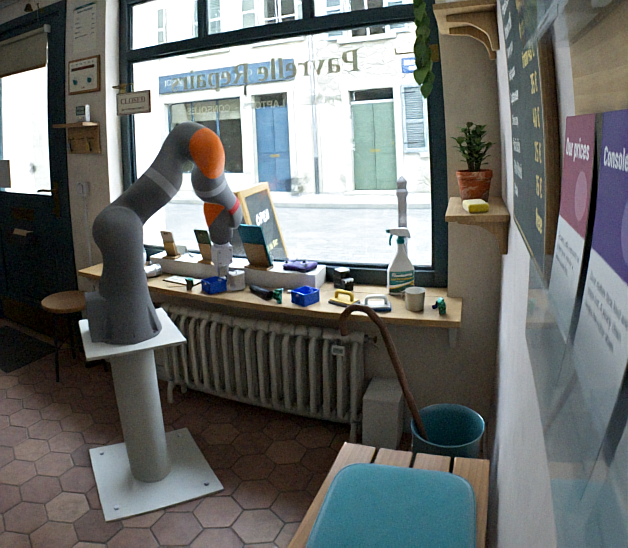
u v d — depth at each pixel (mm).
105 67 2285
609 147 225
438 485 763
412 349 1597
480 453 1366
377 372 1655
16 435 1512
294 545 664
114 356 1224
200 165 1532
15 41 2648
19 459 1357
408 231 1636
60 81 2431
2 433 1507
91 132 2308
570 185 318
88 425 1666
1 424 1571
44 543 955
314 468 1415
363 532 659
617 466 130
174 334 1382
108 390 1990
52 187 2496
